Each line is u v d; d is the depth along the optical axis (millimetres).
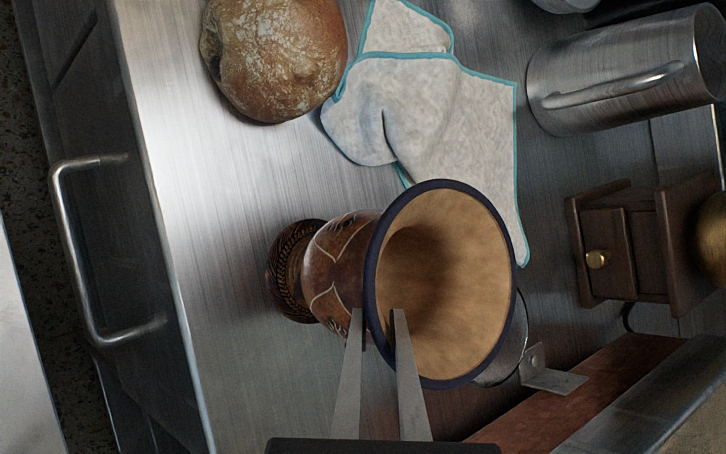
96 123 448
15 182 1066
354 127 424
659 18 467
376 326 259
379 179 445
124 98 343
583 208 583
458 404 485
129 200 415
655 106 483
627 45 478
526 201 553
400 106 444
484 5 530
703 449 457
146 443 995
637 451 377
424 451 160
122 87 341
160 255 352
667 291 529
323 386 405
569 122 544
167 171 347
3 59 1062
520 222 534
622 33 487
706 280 551
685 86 452
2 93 1059
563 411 469
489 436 453
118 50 335
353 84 429
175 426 449
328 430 406
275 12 330
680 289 516
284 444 162
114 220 468
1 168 1053
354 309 288
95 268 585
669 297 519
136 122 338
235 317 368
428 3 486
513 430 455
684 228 526
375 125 411
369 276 258
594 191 604
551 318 568
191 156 356
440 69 452
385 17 454
